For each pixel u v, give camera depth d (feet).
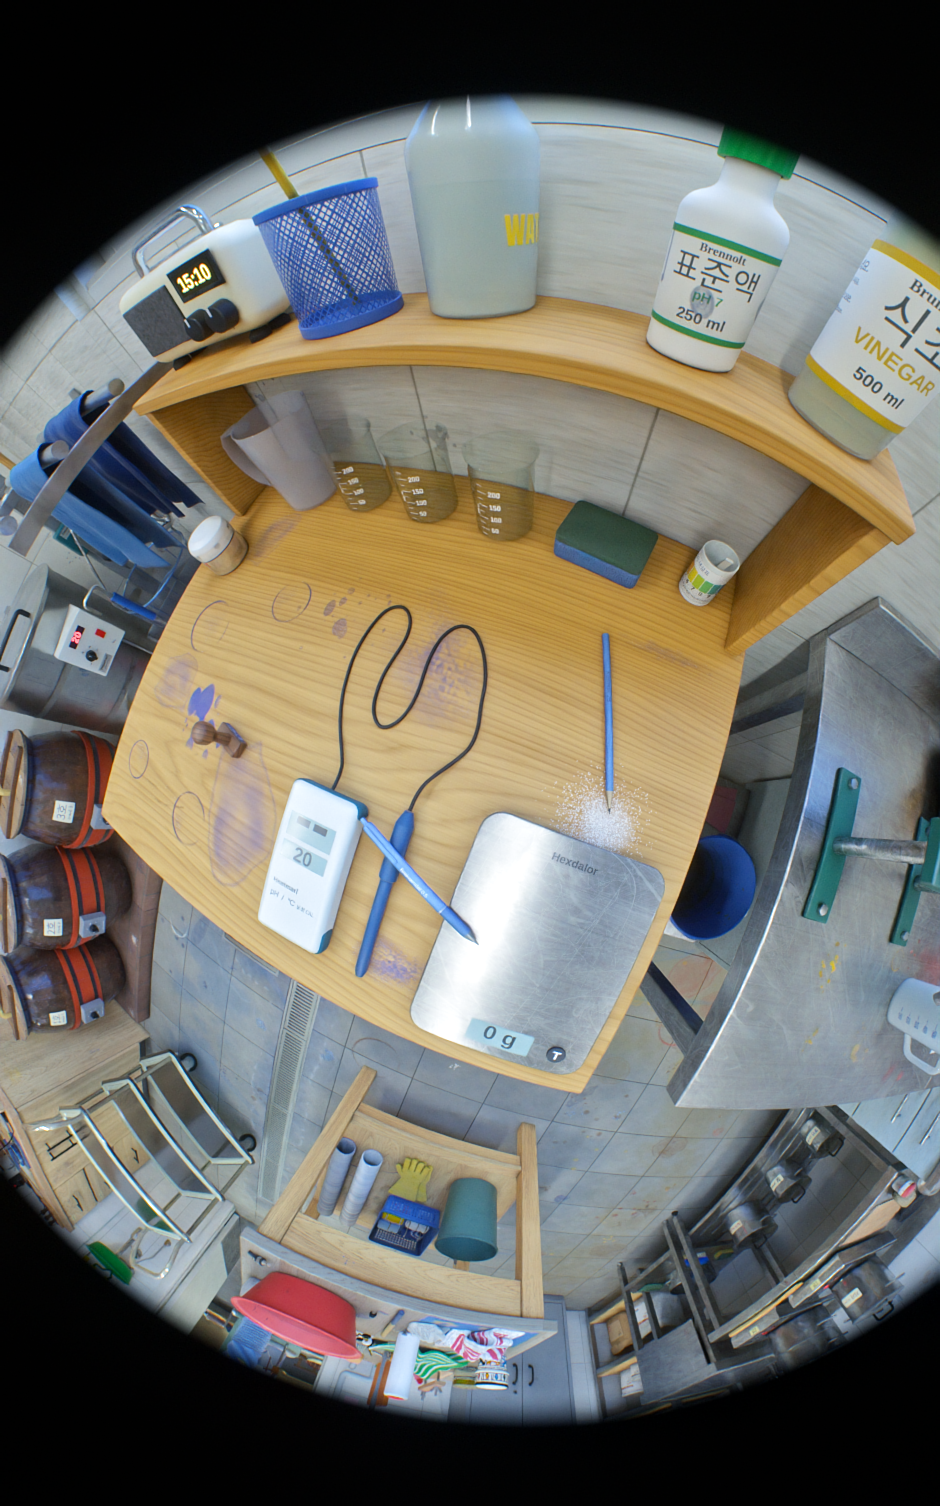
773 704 1.458
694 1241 2.644
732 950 2.599
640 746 0.995
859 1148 1.517
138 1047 2.770
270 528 1.108
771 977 0.928
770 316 0.302
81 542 1.456
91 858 2.609
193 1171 1.701
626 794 0.977
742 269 0.167
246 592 1.064
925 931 0.932
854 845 0.869
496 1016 0.832
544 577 1.066
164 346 0.320
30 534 0.372
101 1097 1.767
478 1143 3.140
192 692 1.009
